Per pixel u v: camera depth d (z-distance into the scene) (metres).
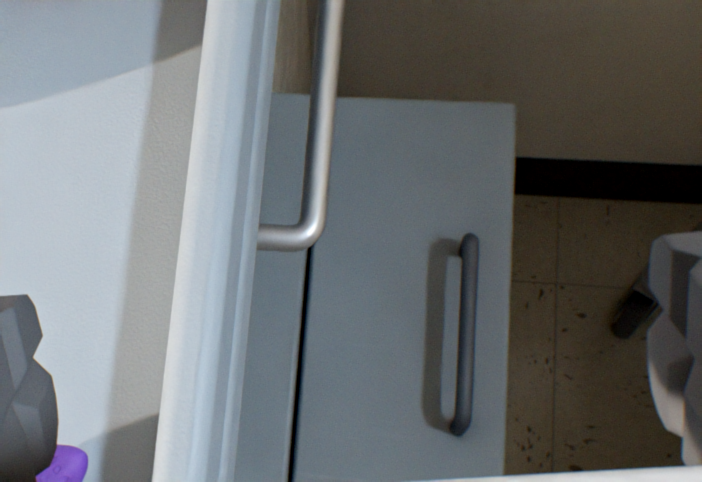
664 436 1.273
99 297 0.335
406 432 0.533
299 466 0.537
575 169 1.298
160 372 0.326
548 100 1.137
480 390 0.533
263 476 0.537
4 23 0.368
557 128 1.202
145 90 0.352
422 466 0.528
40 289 0.339
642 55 1.023
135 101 0.352
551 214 1.367
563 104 1.142
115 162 0.347
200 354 0.293
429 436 0.531
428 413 0.534
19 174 0.351
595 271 1.338
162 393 0.296
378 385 0.542
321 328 0.554
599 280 1.334
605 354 1.309
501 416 0.528
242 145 0.314
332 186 0.574
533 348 1.325
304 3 0.874
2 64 0.363
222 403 0.309
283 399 0.546
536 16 0.977
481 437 0.527
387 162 0.573
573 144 1.238
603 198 1.358
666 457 1.266
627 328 1.257
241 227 0.325
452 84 1.127
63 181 0.348
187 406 0.289
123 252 0.338
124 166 0.346
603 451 1.280
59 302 0.337
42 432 0.104
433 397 0.536
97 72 0.357
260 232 0.393
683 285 0.089
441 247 0.556
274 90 0.684
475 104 0.574
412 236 0.560
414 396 0.537
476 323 0.542
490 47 1.042
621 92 1.101
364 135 0.579
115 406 0.325
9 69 0.363
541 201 1.373
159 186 0.342
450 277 0.551
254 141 0.348
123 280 0.336
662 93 1.092
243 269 0.338
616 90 1.098
